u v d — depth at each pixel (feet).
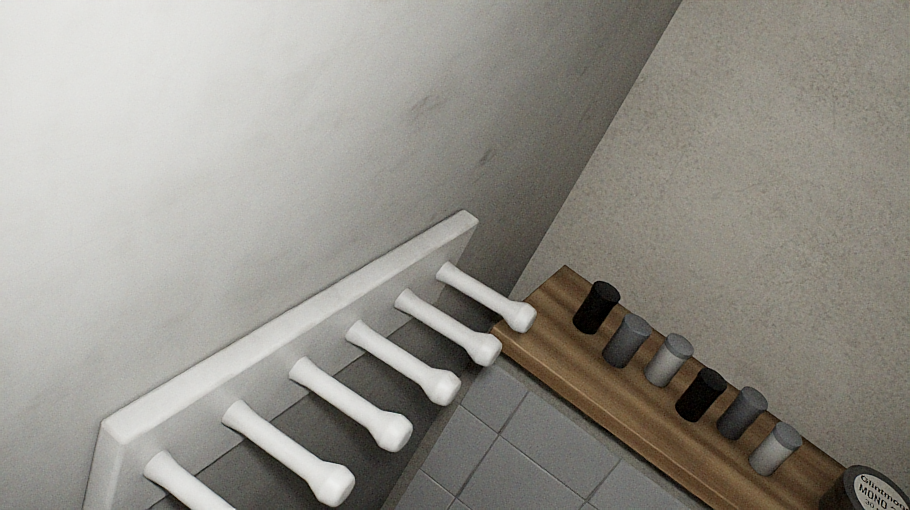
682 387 3.160
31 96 0.772
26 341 0.997
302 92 1.204
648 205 3.258
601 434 3.691
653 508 3.663
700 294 3.271
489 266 2.986
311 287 1.701
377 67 1.350
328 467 1.483
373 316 1.953
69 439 1.232
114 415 1.285
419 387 3.289
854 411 3.114
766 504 2.812
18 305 0.943
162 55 0.900
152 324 1.244
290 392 1.785
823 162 2.893
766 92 2.913
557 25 1.970
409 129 1.621
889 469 3.114
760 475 2.928
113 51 0.831
